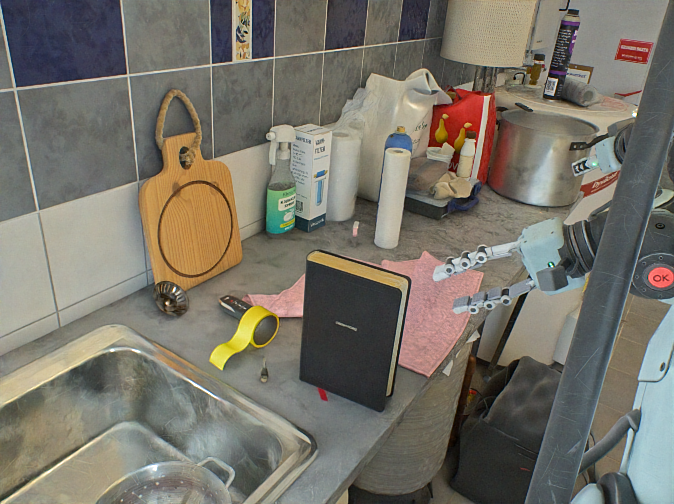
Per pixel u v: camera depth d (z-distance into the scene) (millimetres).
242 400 889
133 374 1005
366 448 826
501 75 2675
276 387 927
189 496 874
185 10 1029
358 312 832
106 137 976
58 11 838
